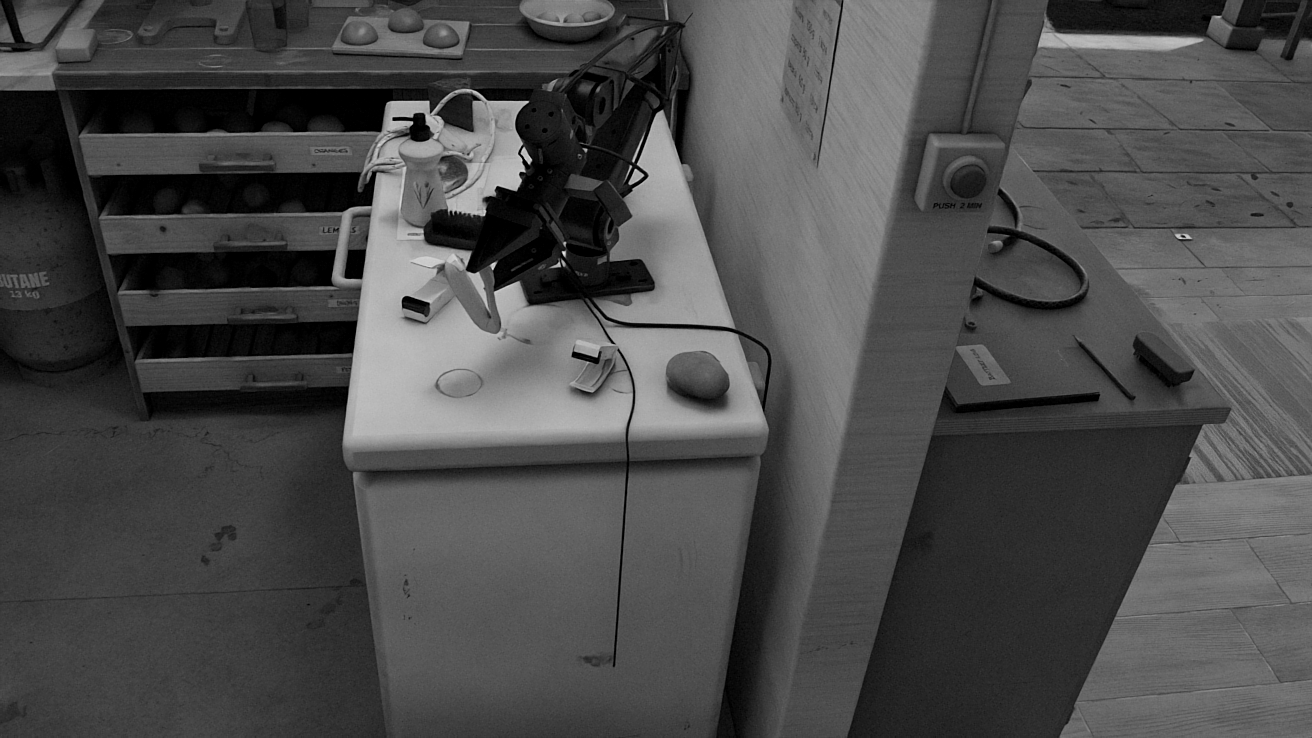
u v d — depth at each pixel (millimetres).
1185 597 2428
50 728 1992
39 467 2520
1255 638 2345
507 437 1399
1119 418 1522
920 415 1401
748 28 1823
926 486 1564
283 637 2192
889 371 1351
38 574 2273
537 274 1672
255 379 2616
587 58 2325
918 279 1276
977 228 1245
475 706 1697
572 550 1525
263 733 2018
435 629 1583
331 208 2563
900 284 1277
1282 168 4226
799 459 1600
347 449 1375
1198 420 1545
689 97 2350
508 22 2461
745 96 1858
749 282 1869
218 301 2480
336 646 2184
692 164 2339
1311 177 4181
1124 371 1594
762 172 1762
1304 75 5047
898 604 1709
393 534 1464
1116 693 2211
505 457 1411
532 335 1567
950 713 1901
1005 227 1850
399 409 1422
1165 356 1570
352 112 2543
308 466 2583
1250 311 3386
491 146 2000
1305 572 2510
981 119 1164
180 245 2387
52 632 2161
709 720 1797
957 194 1160
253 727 2027
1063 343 1640
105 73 2136
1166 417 1533
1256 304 3421
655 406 1460
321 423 2705
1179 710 2185
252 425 2683
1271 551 2558
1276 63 5145
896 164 1193
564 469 1453
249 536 2398
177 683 2090
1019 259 1825
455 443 1390
